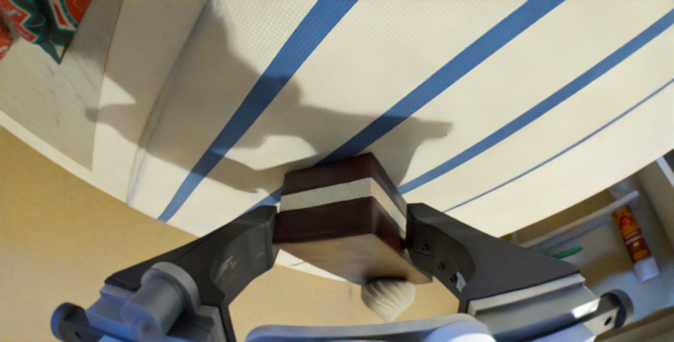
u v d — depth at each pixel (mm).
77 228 213
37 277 155
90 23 88
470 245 94
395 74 105
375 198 119
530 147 135
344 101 114
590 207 778
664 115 121
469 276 85
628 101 111
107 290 57
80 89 113
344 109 118
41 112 126
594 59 95
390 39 95
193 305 57
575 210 816
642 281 482
